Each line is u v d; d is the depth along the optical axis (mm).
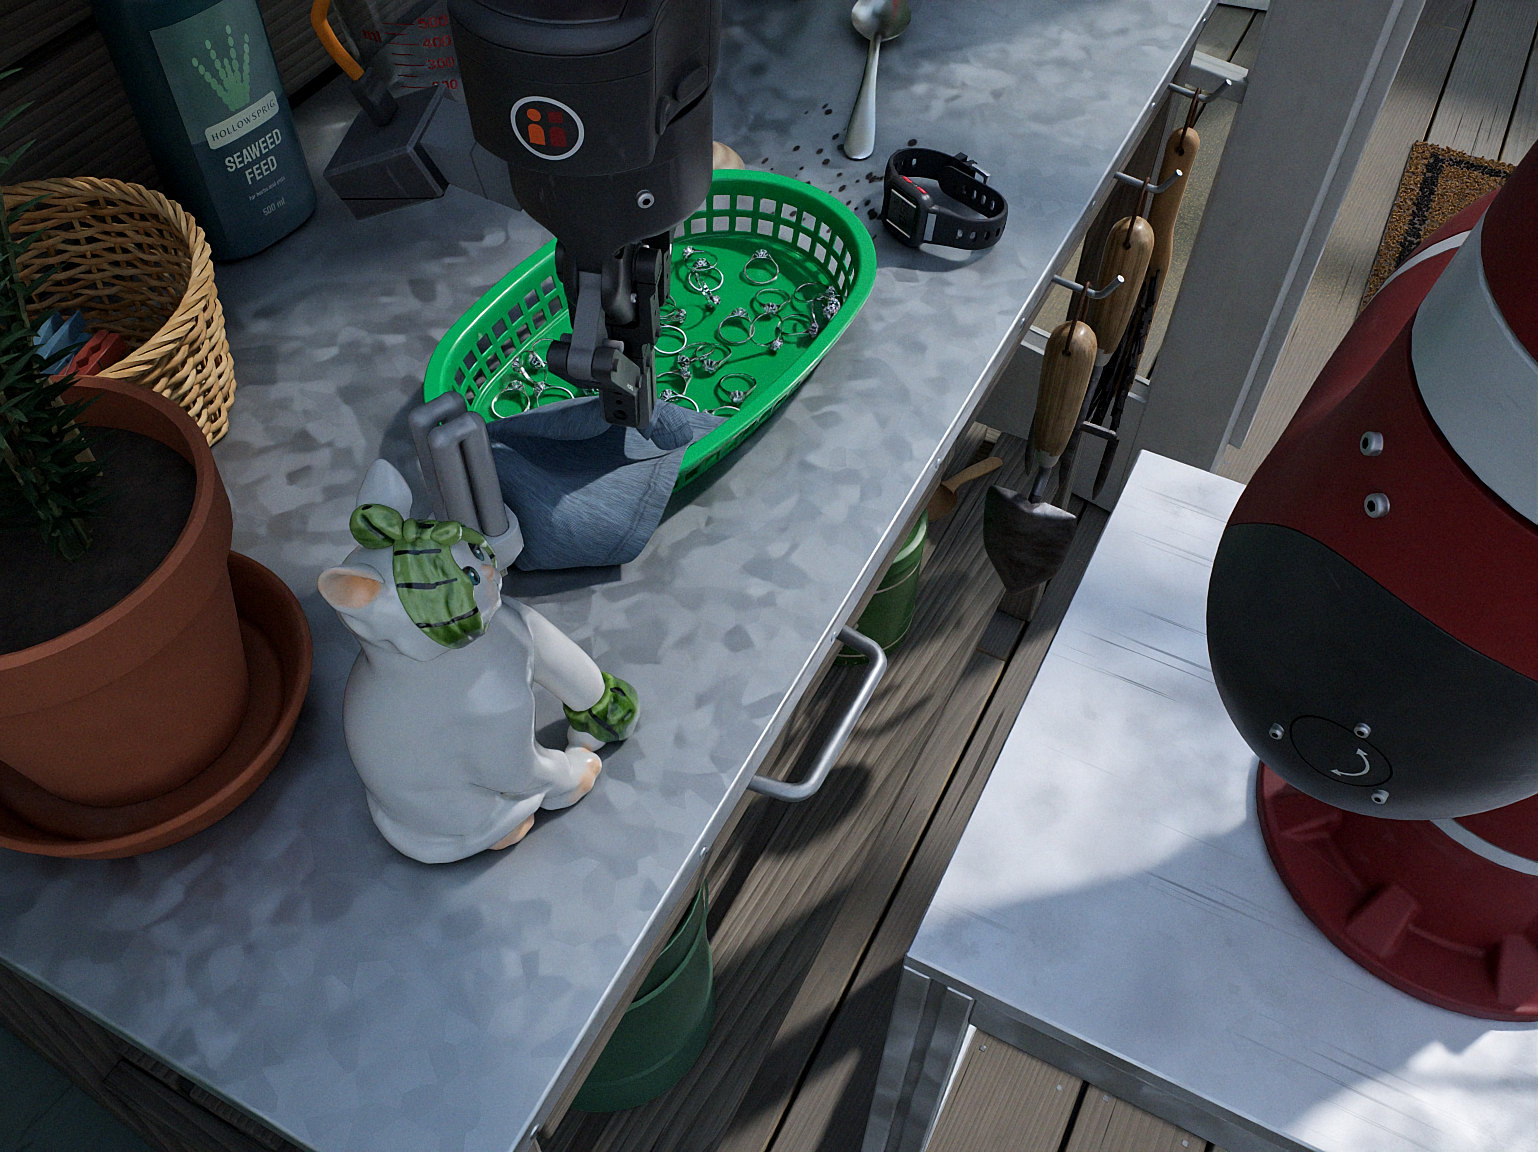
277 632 566
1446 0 2637
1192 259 1441
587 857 517
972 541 1367
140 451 494
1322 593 357
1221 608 414
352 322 711
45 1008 944
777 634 585
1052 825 721
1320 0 1187
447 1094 460
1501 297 284
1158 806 729
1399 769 373
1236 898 696
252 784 517
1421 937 673
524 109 399
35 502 424
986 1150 1268
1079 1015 656
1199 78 1312
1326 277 2093
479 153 485
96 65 706
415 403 673
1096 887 699
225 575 494
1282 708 391
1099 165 808
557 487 587
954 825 1484
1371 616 343
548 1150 991
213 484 459
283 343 700
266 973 486
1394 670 346
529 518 584
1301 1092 634
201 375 619
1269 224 1357
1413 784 377
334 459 648
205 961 489
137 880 509
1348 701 365
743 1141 1271
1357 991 665
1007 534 1058
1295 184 1312
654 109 411
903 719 1231
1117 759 748
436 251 749
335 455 650
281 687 556
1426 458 311
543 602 595
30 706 428
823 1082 1306
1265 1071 640
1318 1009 659
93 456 476
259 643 570
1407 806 392
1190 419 1581
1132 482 880
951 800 1504
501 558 576
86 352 654
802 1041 1331
